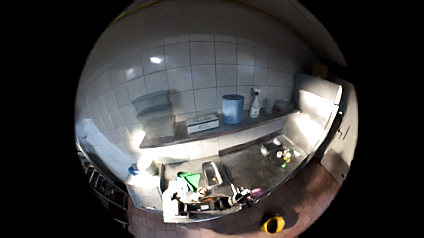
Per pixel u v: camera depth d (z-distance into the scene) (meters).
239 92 0.840
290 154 0.911
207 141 1.009
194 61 0.603
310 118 0.828
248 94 0.879
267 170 0.850
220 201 0.345
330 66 0.860
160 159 0.944
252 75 0.791
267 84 0.888
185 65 0.598
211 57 0.622
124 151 0.728
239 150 1.189
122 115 0.572
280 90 0.990
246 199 0.382
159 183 0.674
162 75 0.577
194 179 0.832
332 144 0.892
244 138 1.179
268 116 0.804
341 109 0.646
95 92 0.322
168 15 0.330
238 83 0.793
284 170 0.786
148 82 0.559
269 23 0.520
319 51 0.657
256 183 0.738
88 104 0.295
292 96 1.094
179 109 0.749
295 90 1.011
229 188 0.733
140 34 0.334
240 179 0.812
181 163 1.020
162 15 0.311
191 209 0.291
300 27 0.410
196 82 0.688
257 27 0.543
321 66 0.522
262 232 0.501
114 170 0.781
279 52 0.726
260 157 1.038
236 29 0.534
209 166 0.987
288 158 0.920
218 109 0.861
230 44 0.600
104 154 0.605
